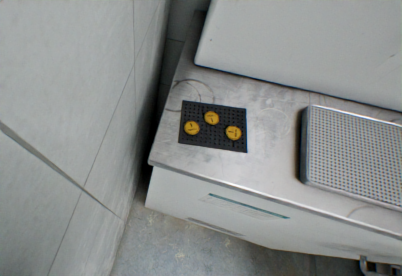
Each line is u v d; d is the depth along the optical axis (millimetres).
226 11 330
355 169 339
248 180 354
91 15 157
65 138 172
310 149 353
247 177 356
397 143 355
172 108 409
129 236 1153
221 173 359
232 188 364
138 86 409
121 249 1129
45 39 116
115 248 951
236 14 329
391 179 332
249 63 399
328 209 335
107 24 189
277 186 350
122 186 592
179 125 395
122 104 325
